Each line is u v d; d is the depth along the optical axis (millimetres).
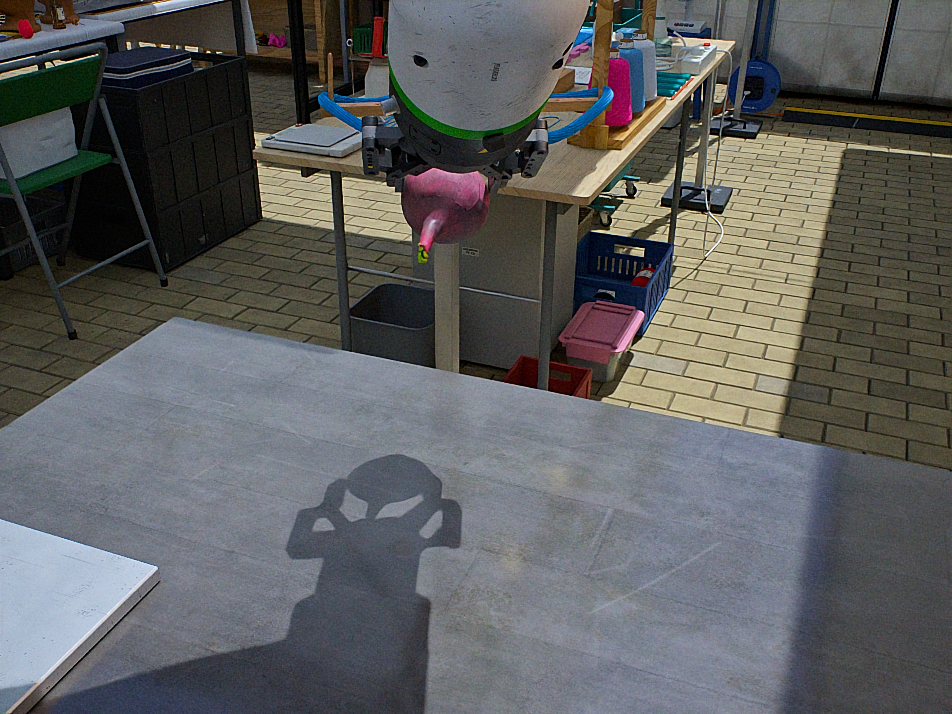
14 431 903
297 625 681
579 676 641
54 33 3242
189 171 3303
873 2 5104
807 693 630
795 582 726
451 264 1518
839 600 709
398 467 856
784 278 3314
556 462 866
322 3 5779
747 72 5128
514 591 714
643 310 2845
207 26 4546
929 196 4125
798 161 4586
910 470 860
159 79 3162
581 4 456
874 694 630
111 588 692
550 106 1874
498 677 640
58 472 845
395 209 3910
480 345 2679
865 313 3066
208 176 3407
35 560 719
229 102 3439
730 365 2747
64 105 2849
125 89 2999
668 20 5571
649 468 859
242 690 628
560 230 2614
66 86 2806
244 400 958
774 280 3298
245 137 3569
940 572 738
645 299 2826
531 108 538
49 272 2767
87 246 3380
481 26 436
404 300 2564
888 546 765
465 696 625
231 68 3413
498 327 2629
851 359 2792
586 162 1954
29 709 610
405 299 2562
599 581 725
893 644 670
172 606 697
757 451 885
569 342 2592
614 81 2035
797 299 3159
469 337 2681
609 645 667
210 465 856
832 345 2867
